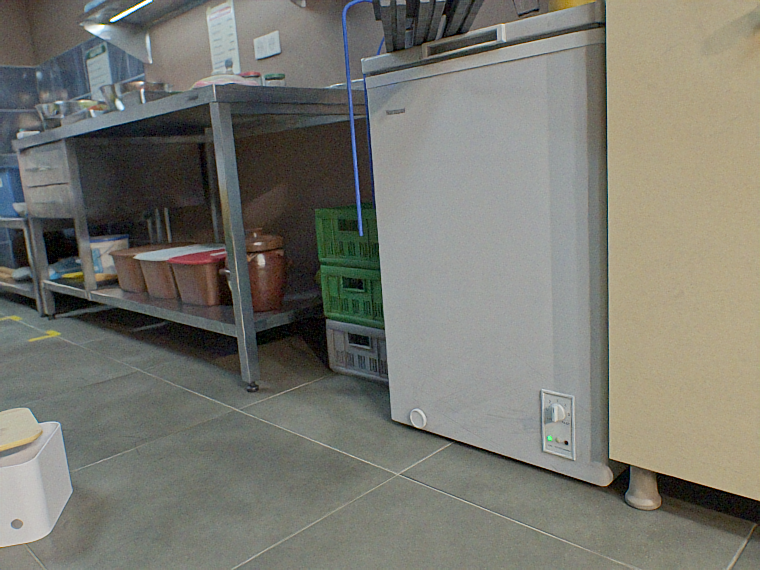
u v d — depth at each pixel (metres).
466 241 1.261
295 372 1.976
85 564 1.046
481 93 1.173
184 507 1.208
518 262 1.184
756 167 0.852
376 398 1.704
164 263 2.251
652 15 0.910
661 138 0.932
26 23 4.418
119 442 1.536
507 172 1.165
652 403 1.017
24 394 1.952
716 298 0.919
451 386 1.362
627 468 1.231
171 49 3.126
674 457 1.007
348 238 1.786
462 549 1.014
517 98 1.122
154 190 2.796
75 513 1.213
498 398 1.277
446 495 1.182
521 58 1.102
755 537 0.986
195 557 1.044
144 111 1.930
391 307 1.448
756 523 1.025
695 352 0.954
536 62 1.084
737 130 0.860
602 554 0.976
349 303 1.837
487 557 0.989
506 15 1.799
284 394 1.787
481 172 1.206
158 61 3.238
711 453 0.965
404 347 1.442
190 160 2.909
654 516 1.064
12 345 2.595
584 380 1.131
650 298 0.988
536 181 1.126
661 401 1.006
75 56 3.939
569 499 1.137
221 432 1.552
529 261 1.167
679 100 0.905
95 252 2.834
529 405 1.226
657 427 1.019
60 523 1.180
